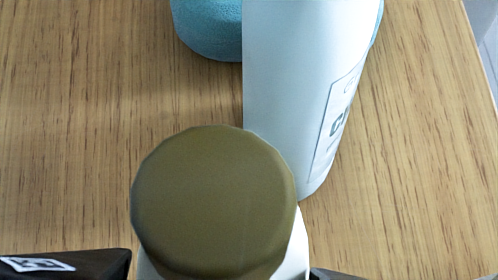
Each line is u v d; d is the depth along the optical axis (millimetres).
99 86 368
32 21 392
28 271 106
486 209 332
